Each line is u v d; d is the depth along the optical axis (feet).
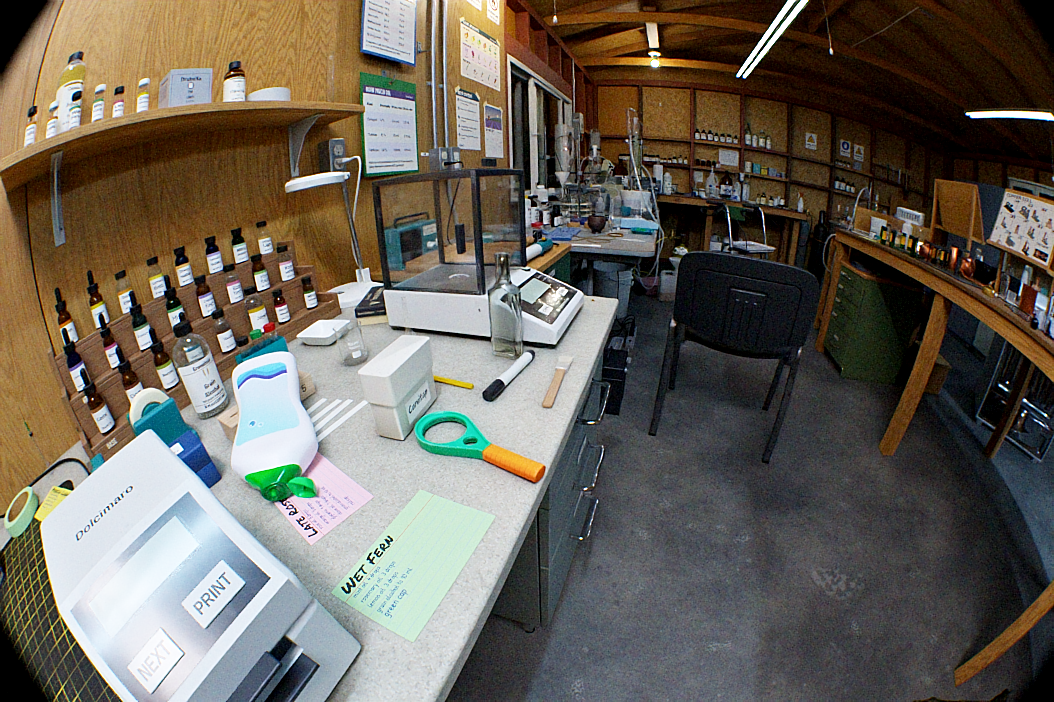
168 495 0.375
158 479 0.397
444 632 0.641
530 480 1.080
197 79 1.148
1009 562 1.283
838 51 4.835
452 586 0.753
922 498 3.020
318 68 2.224
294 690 0.338
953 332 7.828
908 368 5.563
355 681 0.500
